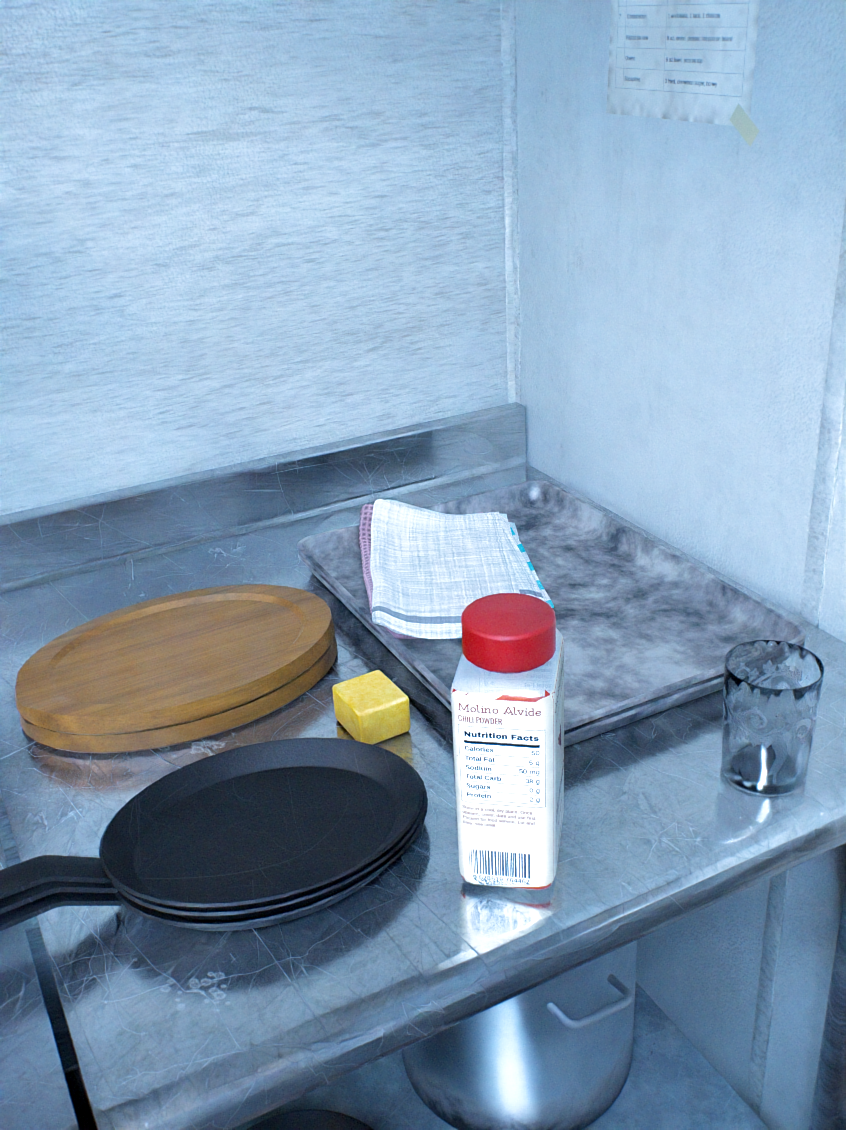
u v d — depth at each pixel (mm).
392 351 1392
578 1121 1331
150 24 1128
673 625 1079
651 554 1190
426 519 1273
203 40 1156
